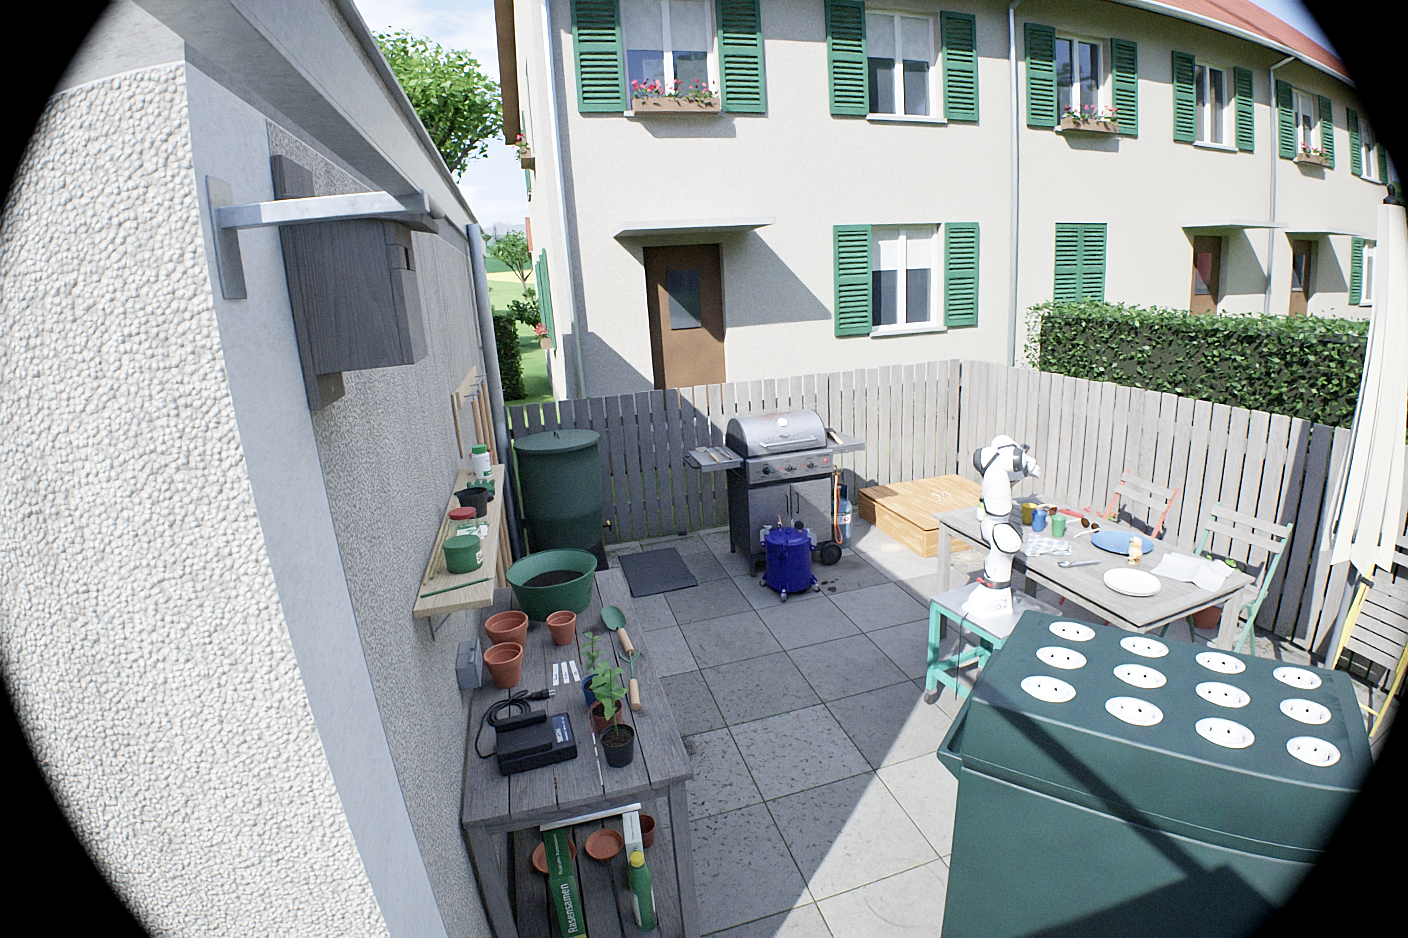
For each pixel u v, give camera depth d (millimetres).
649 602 4246
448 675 1653
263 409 716
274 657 704
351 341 871
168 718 682
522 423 4738
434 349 2186
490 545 1680
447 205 2946
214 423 635
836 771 2669
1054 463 4733
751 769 2718
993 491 2638
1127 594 2464
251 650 695
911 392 5589
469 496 1860
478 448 2273
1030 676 1488
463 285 3589
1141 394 3914
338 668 849
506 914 1540
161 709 677
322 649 801
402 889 930
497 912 1532
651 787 1573
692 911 1702
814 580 4230
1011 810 1404
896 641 3610
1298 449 2972
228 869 740
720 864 2245
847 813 2439
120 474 617
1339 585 2792
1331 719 1182
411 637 1310
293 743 731
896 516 4922
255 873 751
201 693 687
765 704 3146
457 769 1558
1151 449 3889
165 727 682
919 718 2955
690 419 5087
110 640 645
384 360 888
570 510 4256
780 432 4376
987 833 1455
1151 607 2348
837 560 4618
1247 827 1074
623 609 2409
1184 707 1311
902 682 3242
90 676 645
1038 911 1410
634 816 1975
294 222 661
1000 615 2715
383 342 883
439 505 1896
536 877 1978
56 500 600
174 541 647
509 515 4473
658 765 1602
